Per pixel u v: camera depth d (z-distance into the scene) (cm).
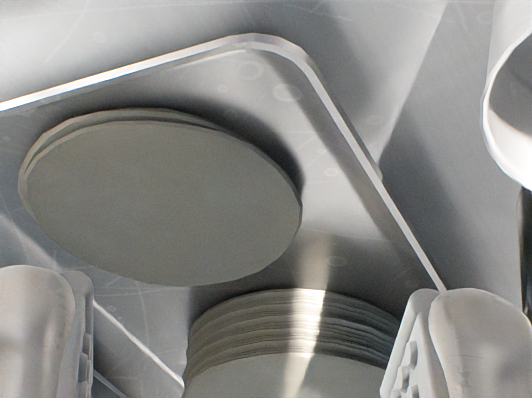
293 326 42.5
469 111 35.4
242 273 41.6
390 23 32.4
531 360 12.3
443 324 12.2
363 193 38.3
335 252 41.4
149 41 33.4
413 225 40.4
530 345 12.3
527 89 27.4
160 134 35.3
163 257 41.0
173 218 39.0
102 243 40.4
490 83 23.8
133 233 39.8
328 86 32.3
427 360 12.1
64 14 32.6
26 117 35.9
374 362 43.1
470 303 12.5
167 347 47.7
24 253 41.8
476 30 32.5
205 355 44.2
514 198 38.9
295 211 38.3
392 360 13.2
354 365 42.2
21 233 41.2
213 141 35.5
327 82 34.5
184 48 33.6
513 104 26.8
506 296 44.0
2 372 11.1
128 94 34.8
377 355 43.0
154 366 48.8
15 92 35.5
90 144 35.8
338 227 40.1
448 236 40.9
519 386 12.0
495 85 25.8
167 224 39.3
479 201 39.1
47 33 33.3
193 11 32.3
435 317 12.3
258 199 37.9
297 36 33.0
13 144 37.0
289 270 42.5
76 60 34.2
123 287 44.0
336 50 33.4
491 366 12.0
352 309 43.3
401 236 39.2
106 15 32.6
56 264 42.8
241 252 40.5
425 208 39.6
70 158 36.5
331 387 43.7
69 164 36.7
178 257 40.9
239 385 43.9
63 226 39.6
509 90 26.7
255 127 35.9
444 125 36.0
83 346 12.0
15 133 36.6
